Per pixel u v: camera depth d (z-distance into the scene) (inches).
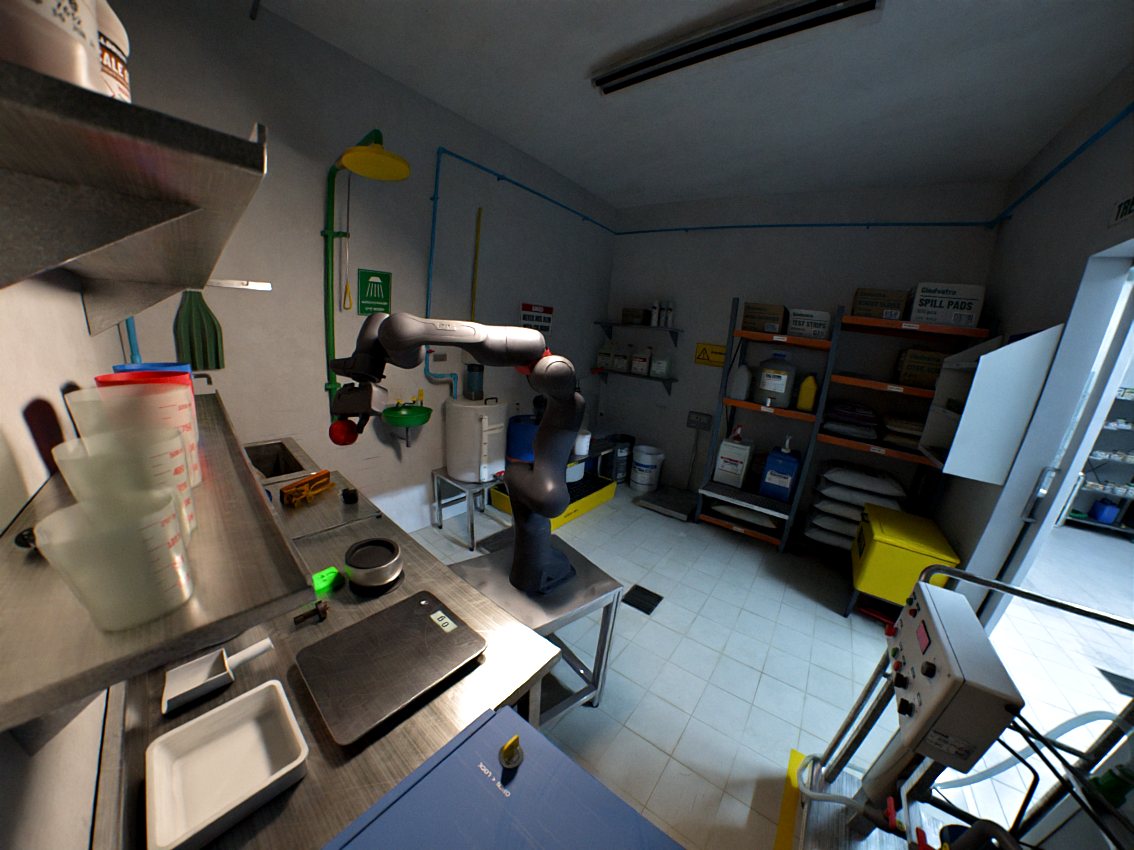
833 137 67.28
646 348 138.95
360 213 64.78
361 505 42.09
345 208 62.21
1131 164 34.01
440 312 86.92
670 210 122.11
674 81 58.81
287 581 10.34
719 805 36.71
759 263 107.94
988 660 19.50
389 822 11.60
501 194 91.08
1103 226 37.76
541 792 13.57
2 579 7.69
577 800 13.36
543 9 45.02
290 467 58.06
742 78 55.33
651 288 132.96
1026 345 46.26
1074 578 84.15
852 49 44.64
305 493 40.72
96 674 6.18
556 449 38.22
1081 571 87.81
